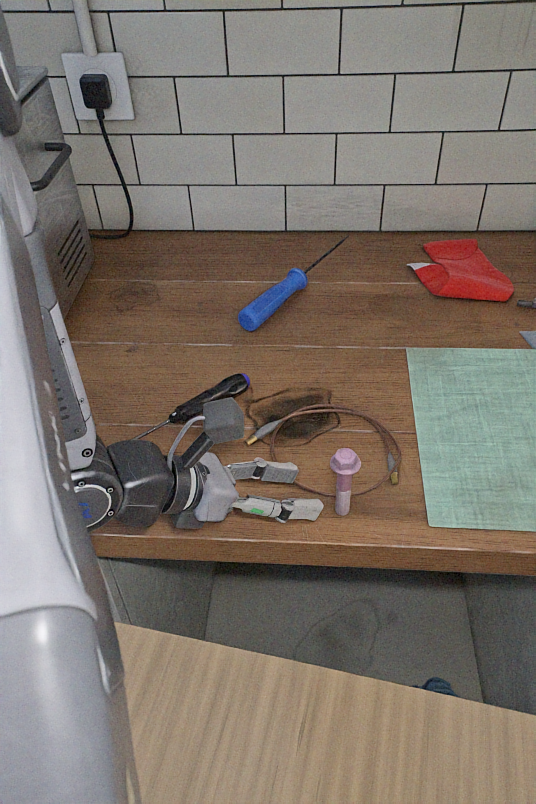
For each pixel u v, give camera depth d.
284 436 0.707
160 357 0.816
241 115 0.917
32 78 0.765
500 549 0.594
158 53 0.871
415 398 0.743
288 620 1.393
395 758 0.554
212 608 1.420
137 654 0.628
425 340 0.823
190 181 0.989
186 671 0.614
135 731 0.577
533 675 0.978
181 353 0.820
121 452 0.479
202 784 0.545
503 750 0.557
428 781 0.541
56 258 0.827
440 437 0.697
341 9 0.825
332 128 0.921
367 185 0.977
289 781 0.544
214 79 0.887
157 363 0.807
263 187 0.988
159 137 0.947
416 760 0.553
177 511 0.498
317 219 1.018
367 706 0.585
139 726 0.580
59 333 0.369
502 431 0.699
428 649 1.338
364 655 1.332
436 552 0.601
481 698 1.264
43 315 0.356
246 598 1.434
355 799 0.533
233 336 0.843
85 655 0.173
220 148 0.951
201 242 1.025
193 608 1.231
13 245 0.225
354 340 0.828
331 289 0.916
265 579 1.467
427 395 0.746
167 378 0.786
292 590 1.445
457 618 1.385
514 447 0.682
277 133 0.935
